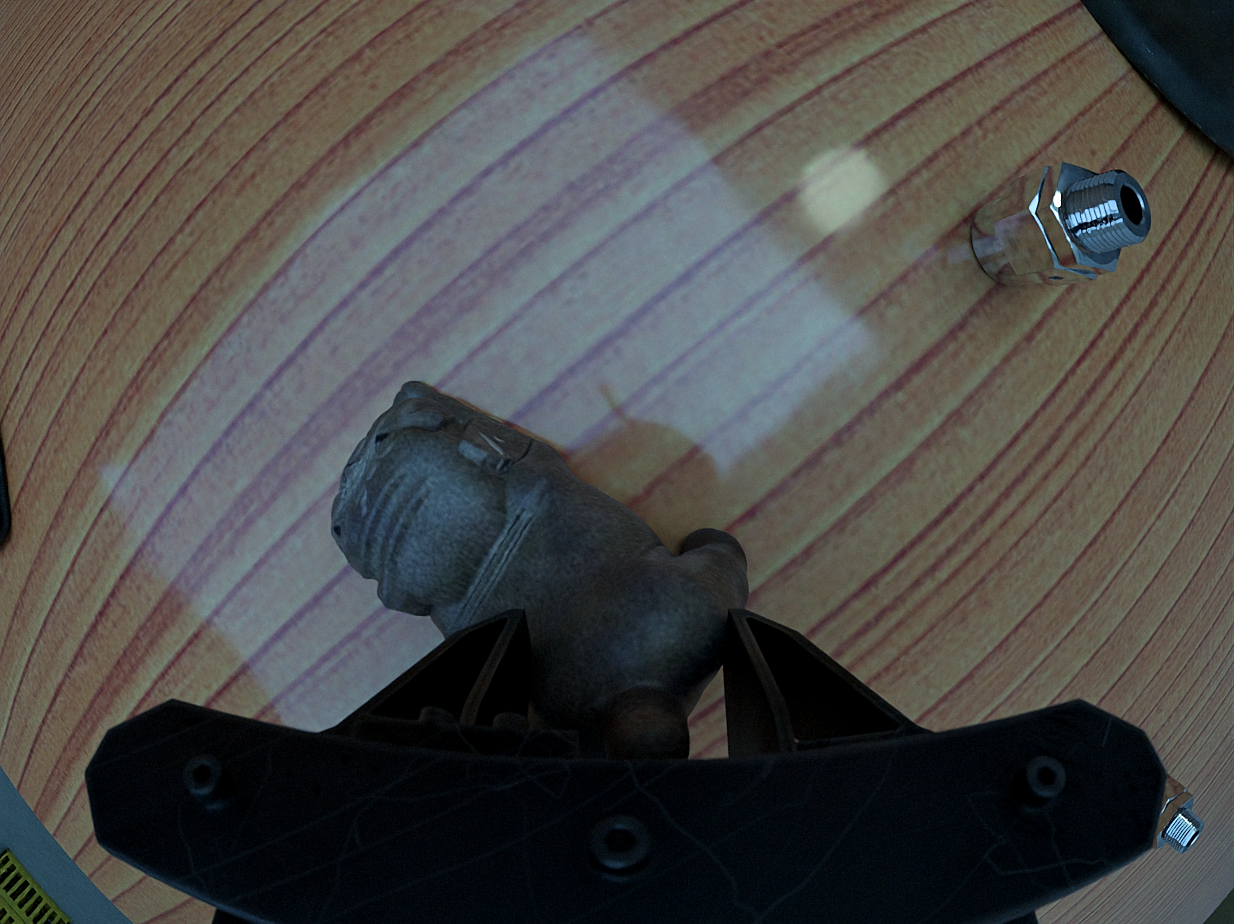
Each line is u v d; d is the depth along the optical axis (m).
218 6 0.139
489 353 0.161
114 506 0.162
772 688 0.080
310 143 0.150
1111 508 0.173
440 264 0.157
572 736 0.052
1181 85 0.133
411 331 0.159
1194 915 0.255
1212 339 0.167
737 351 0.163
